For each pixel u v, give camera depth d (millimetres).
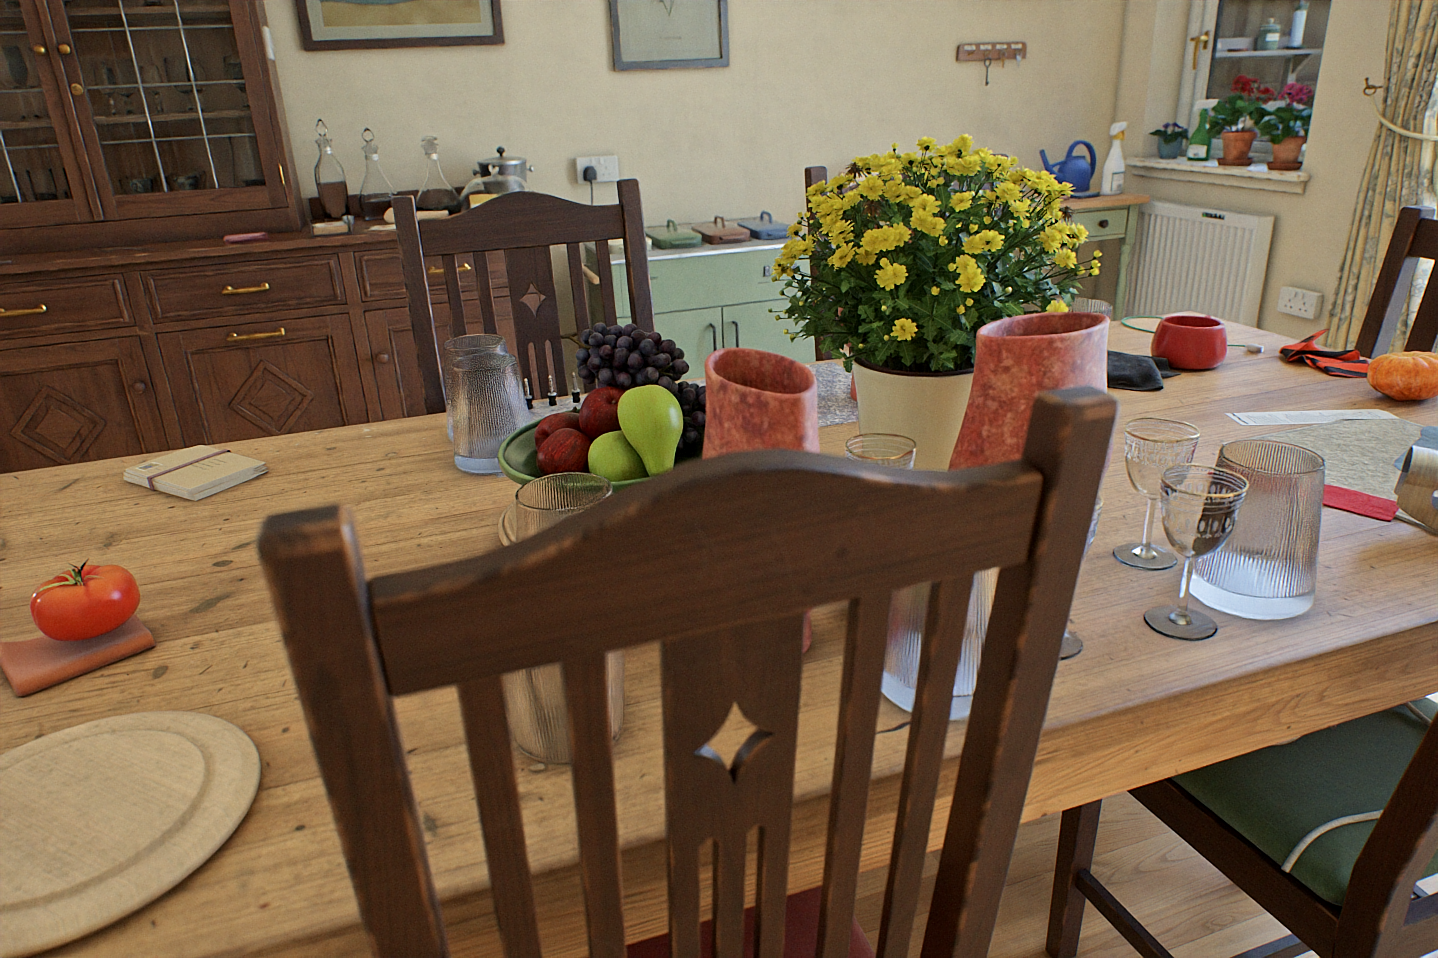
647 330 1741
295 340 2854
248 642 959
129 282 2657
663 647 495
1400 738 1187
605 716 500
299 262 2780
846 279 1095
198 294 2725
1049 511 522
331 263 2807
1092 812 1350
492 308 1659
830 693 843
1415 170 2780
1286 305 3372
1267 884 1057
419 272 1600
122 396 2759
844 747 577
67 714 857
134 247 2731
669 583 465
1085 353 905
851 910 663
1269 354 1741
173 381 2781
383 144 3185
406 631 429
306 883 663
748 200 3660
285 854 689
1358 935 952
